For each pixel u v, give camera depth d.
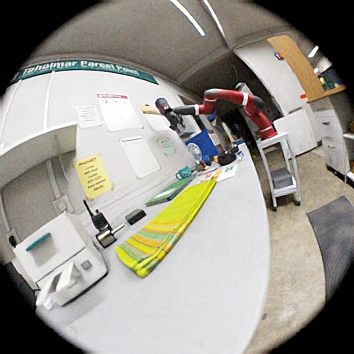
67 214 0.128
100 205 0.437
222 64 1.700
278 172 0.864
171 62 1.369
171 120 0.714
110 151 0.551
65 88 0.311
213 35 0.708
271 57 0.613
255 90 2.882
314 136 0.845
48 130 0.171
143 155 0.724
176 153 1.015
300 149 1.141
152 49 0.901
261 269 0.057
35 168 0.206
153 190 0.701
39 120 0.203
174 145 1.033
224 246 0.114
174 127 0.723
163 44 0.850
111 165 0.537
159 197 0.553
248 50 0.797
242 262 0.078
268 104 2.857
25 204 0.137
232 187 0.261
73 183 0.361
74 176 0.371
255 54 0.781
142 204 0.612
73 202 0.341
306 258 0.228
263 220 0.110
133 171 0.634
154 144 0.837
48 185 0.257
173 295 0.074
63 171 0.297
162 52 1.037
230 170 0.404
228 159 0.527
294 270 0.243
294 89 0.730
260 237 0.091
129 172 0.612
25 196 0.144
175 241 0.169
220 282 0.070
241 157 0.466
